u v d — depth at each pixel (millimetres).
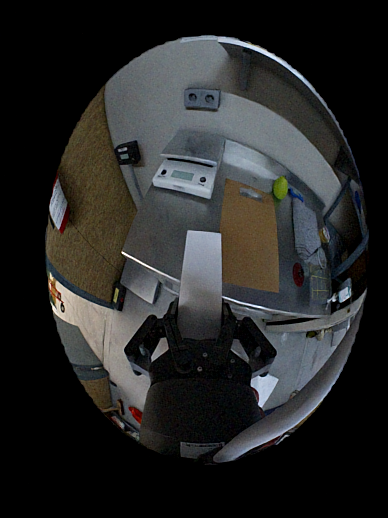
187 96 335
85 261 563
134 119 442
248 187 476
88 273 607
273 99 256
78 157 237
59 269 216
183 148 415
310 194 499
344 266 288
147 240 376
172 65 194
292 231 432
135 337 86
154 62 137
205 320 139
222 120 441
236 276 356
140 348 78
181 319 137
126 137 544
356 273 307
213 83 290
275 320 869
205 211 423
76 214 393
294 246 409
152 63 138
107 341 859
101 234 747
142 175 841
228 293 342
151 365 68
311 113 170
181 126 504
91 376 313
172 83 292
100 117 265
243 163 537
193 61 186
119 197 900
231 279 353
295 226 420
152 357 921
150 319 115
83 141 216
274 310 331
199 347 93
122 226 1053
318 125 185
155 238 380
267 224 424
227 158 538
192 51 125
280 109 278
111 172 687
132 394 682
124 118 413
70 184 245
